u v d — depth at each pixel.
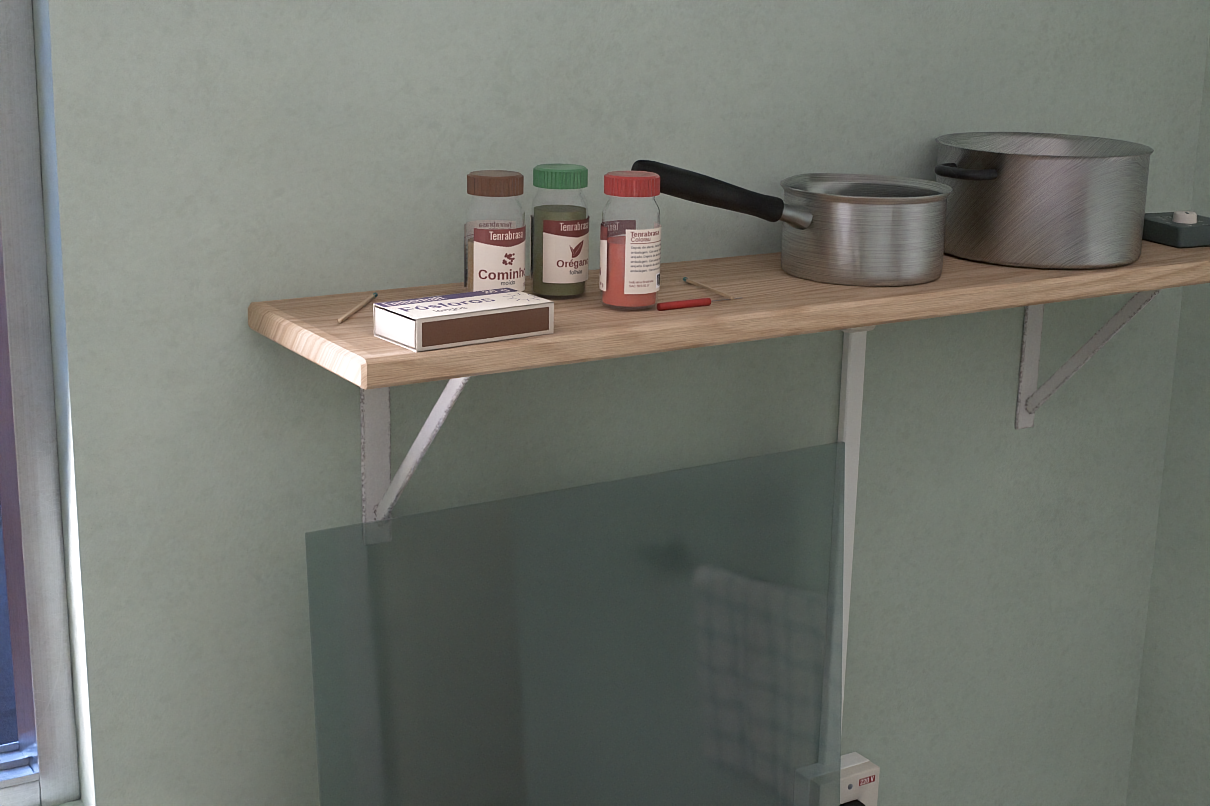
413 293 1.284
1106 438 1.780
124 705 1.261
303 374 1.279
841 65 1.483
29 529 1.234
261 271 1.242
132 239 1.186
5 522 1.272
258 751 1.330
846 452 1.573
